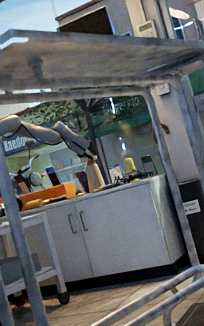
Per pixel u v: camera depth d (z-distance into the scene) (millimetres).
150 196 2852
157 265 2868
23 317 2834
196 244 2957
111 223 2976
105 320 1269
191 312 2065
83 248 3076
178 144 3188
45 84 1141
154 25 3172
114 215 2963
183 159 3182
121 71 1511
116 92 1502
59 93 1328
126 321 2206
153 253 2873
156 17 3183
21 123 3020
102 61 1324
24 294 3370
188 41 1440
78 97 1385
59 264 2907
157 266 2926
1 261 2946
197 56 1581
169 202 3048
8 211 1001
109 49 1223
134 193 2894
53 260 2886
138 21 3238
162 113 3218
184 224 1607
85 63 1296
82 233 3076
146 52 1357
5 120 2922
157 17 3180
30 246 3250
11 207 1000
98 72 1441
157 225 2848
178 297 1312
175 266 2877
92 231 3038
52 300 3085
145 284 2832
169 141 3213
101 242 3017
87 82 1245
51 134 3024
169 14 3246
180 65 1625
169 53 1444
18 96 1225
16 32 974
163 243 2841
